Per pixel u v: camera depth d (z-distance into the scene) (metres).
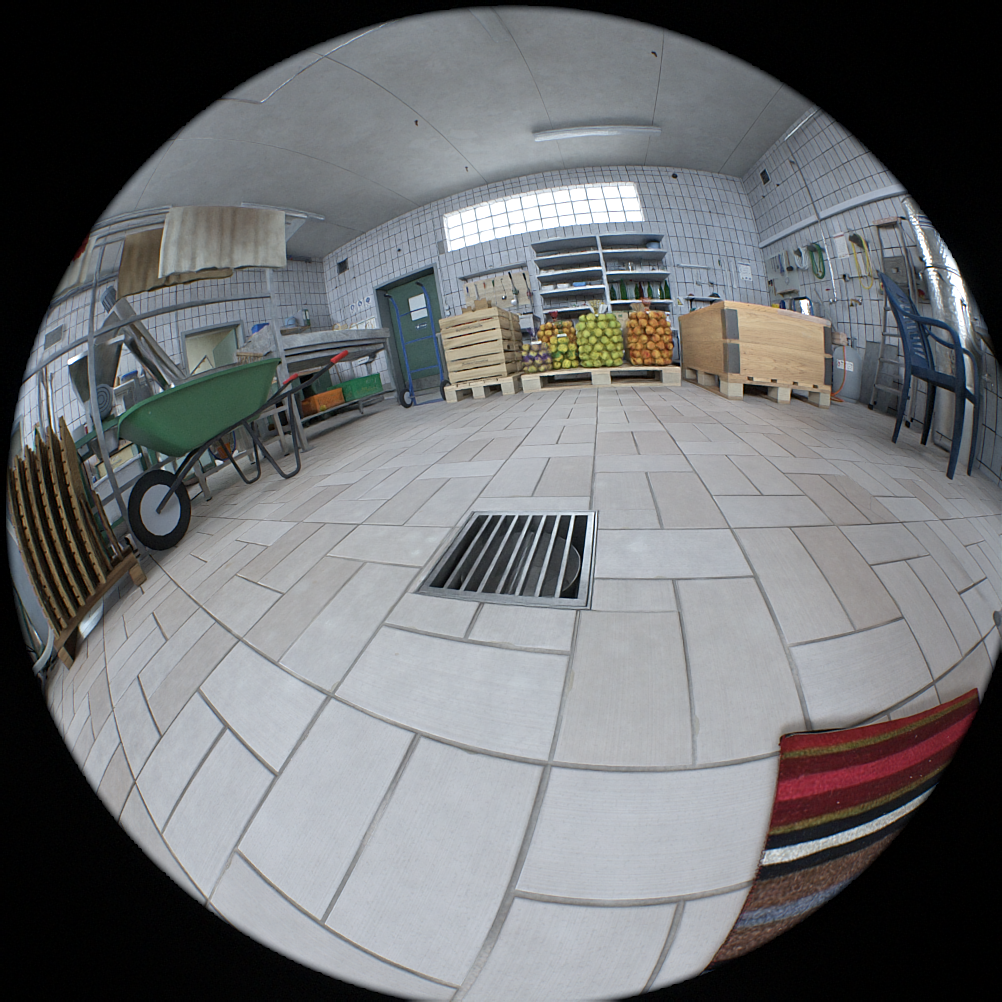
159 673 0.239
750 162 1.276
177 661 0.277
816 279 1.603
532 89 0.882
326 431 2.701
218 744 0.175
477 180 2.801
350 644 0.344
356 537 0.606
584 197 2.905
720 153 1.377
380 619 0.384
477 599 0.401
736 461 0.670
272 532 0.704
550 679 0.279
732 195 2.052
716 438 0.844
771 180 1.231
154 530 0.658
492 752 0.216
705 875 0.070
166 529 0.718
